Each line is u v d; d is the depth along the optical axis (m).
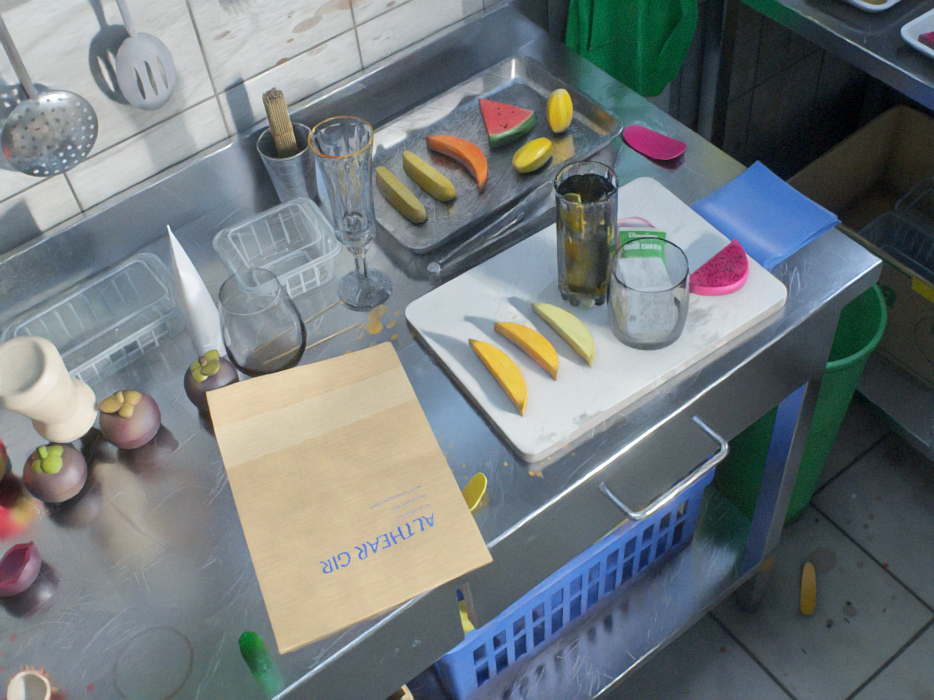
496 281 1.210
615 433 1.084
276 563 1.015
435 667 1.573
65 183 1.219
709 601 1.664
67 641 0.985
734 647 1.820
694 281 1.167
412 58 1.408
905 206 2.173
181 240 1.322
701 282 1.165
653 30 1.684
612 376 1.110
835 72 2.144
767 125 2.102
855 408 2.113
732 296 1.167
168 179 1.282
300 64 1.325
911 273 1.775
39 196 1.208
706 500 1.779
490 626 1.422
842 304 1.201
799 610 1.852
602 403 1.089
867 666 1.778
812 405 1.419
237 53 1.259
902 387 1.893
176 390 1.168
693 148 1.353
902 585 1.867
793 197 1.270
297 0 1.267
